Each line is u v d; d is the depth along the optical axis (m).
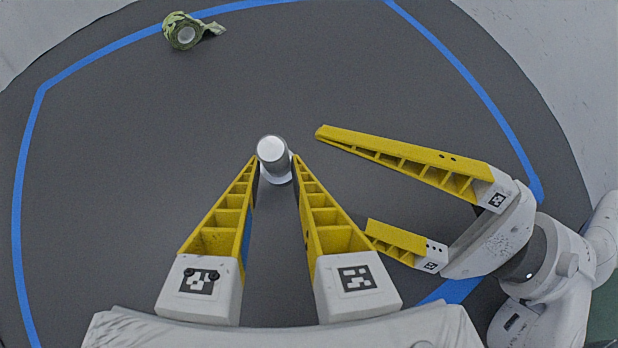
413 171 0.116
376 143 0.121
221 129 0.259
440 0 0.567
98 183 0.218
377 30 0.382
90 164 0.227
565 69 0.280
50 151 0.229
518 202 0.088
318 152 0.253
